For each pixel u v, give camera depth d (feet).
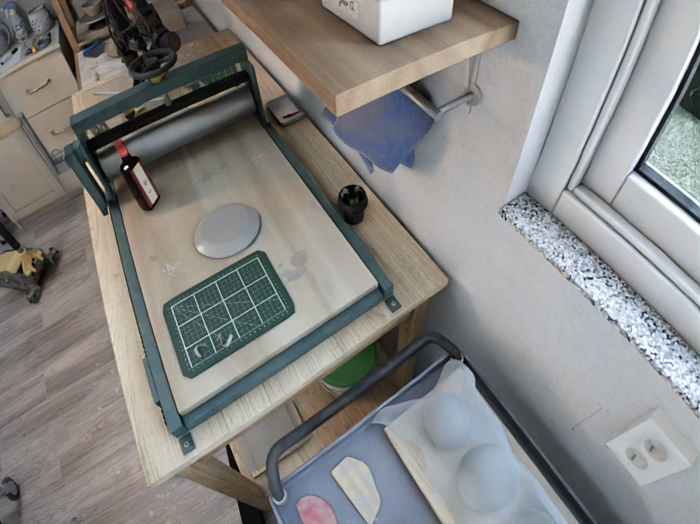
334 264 2.633
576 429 2.180
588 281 1.689
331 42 1.343
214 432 2.169
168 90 2.946
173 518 4.261
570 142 1.659
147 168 3.297
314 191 3.066
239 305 2.463
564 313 1.899
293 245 2.741
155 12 3.893
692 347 1.481
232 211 2.853
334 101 1.162
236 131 3.531
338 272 2.594
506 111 1.692
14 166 6.286
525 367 2.412
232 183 3.132
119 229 2.921
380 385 4.473
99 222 3.157
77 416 4.958
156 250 2.764
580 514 1.949
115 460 4.635
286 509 2.060
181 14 5.639
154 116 3.023
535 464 2.132
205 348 2.300
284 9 1.534
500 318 2.439
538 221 1.899
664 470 1.547
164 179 3.201
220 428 2.182
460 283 2.698
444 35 1.349
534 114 1.568
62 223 7.095
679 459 1.445
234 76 3.267
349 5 1.348
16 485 4.302
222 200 3.026
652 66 1.285
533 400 2.483
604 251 1.733
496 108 1.736
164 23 5.568
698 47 1.140
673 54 1.196
